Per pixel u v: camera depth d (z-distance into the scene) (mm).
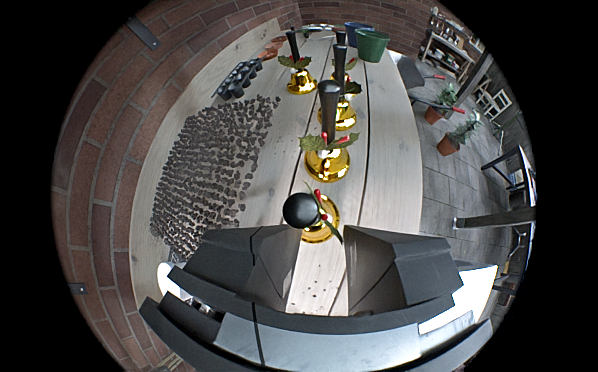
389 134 191
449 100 558
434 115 795
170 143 236
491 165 449
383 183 180
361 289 51
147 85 124
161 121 204
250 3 169
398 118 193
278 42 330
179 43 122
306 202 63
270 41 376
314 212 62
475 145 698
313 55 280
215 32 183
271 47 342
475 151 695
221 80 303
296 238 100
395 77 212
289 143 225
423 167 893
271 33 370
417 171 170
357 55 252
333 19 485
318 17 496
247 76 254
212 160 179
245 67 272
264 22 302
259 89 278
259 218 209
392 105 200
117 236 133
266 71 297
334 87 74
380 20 334
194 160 193
